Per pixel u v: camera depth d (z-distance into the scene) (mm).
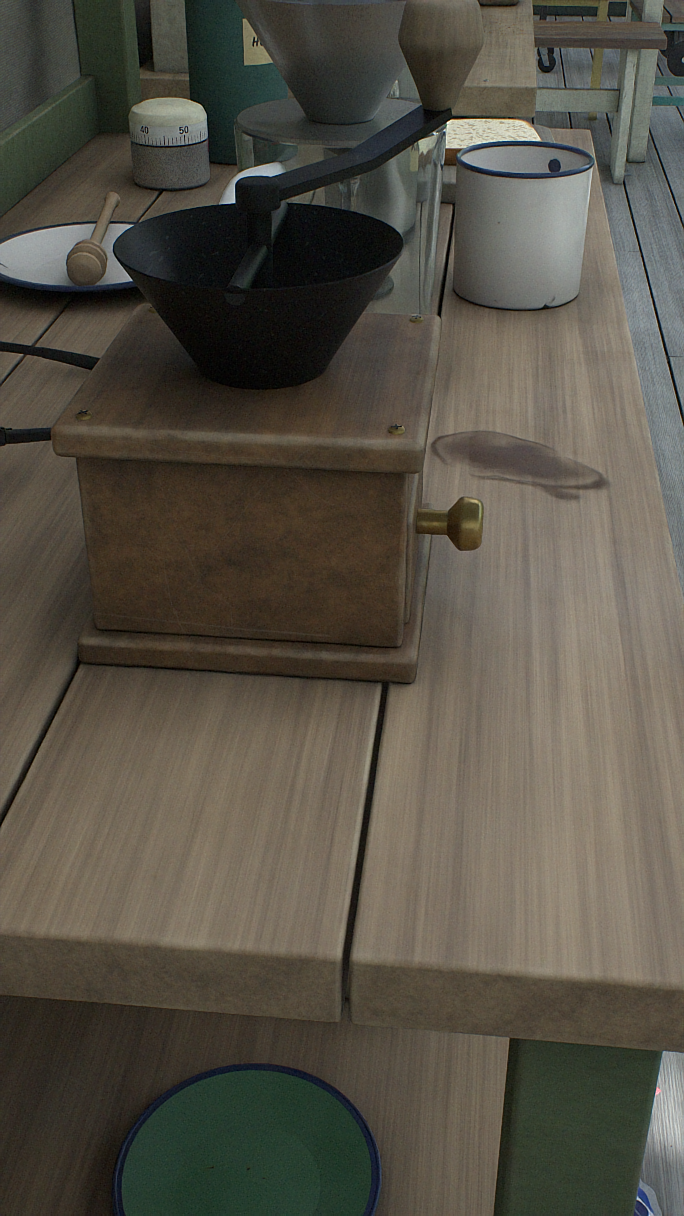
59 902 404
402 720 481
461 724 479
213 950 389
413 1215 726
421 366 506
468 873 414
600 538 595
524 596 553
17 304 854
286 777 454
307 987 393
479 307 851
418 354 516
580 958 385
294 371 482
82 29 1210
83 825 433
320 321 461
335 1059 813
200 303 449
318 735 474
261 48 1109
